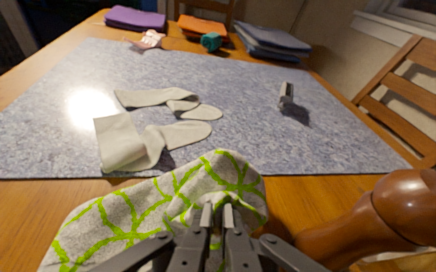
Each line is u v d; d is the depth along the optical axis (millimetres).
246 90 483
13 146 232
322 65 1184
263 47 675
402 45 757
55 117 280
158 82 419
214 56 627
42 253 165
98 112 308
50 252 147
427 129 683
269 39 680
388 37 809
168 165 260
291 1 1318
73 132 267
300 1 1327
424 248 118
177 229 178
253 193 188
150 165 250
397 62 706
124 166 241
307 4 1338
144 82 407
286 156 326
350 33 999
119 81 389
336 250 165
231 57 655
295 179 294
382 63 839
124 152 241
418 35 653
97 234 163
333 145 382
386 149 414
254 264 72
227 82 494
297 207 257
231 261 73
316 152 352
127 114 316
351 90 983
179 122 330
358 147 396
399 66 723
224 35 693
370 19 871
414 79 725
